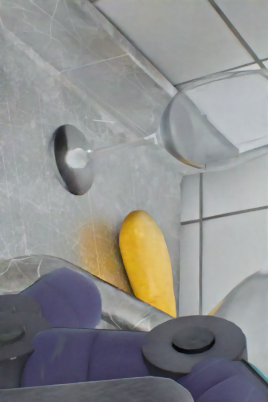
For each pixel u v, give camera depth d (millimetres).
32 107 685
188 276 896
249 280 317
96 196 751
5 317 93
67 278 117
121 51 691
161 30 691
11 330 89
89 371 82
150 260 744
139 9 665
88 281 119
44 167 684
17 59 679
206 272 884
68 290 115
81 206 724
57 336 86
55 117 714
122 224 756
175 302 853
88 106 769
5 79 658
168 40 705
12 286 299
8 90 659
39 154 681
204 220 913
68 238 696
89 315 116
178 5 658
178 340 82
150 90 749
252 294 300
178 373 77
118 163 800
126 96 761
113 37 674
